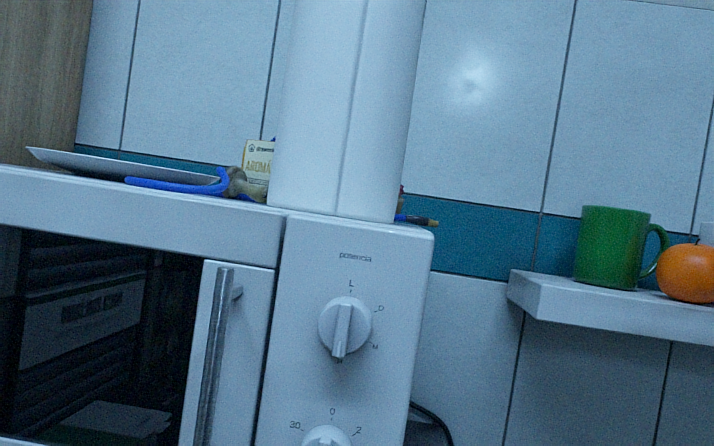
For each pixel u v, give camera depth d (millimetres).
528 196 838
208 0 859
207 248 458
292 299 455
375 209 522
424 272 447
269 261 455
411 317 449
